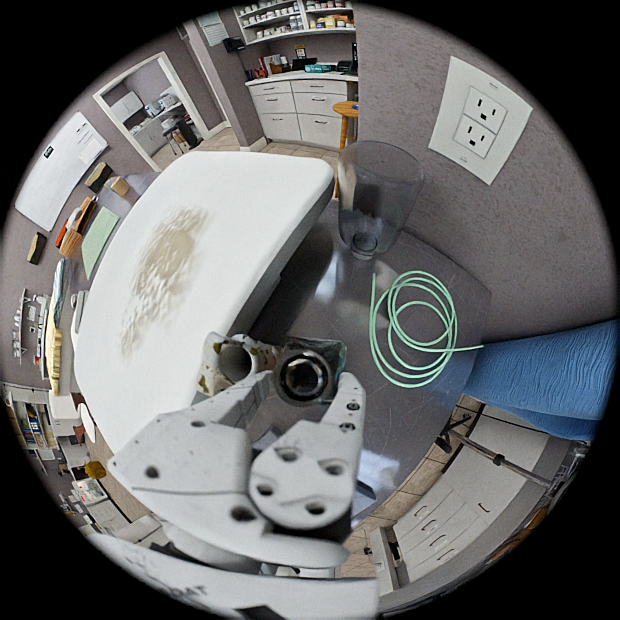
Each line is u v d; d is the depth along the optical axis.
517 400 0.155
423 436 0.168
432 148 0.104
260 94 0.896
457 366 0.179
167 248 0.179
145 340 0.160
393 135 0.119
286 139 1.478
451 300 0.190
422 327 0.195
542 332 0.147
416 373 0.186
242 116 1.083
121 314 0.175
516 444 0.339
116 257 0.193
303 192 0.151
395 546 0.541
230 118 1.068
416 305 0.201
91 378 0.167
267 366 0.131
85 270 0.339
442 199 0.155
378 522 0.756
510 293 0.175
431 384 0.181
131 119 1.182
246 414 0.076
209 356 0.083
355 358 0.199
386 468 0.165
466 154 0.083
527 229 0.087
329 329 0.208
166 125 1.597
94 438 0.742
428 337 0.192
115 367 0.161
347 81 0.597
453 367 0.180
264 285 0.144
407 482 0.833
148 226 0.200
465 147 0.077
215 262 0.162
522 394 0.144
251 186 0.182
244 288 0.132
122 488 0.942
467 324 0.187
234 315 0.131
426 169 0.135
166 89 0.842
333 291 0.216
